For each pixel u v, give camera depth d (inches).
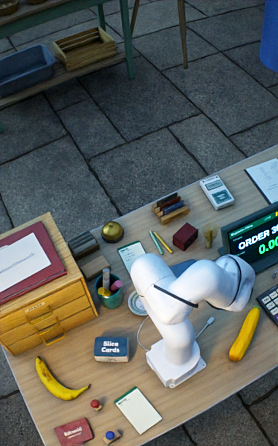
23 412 75.07
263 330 51.46
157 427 45.66
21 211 102.66
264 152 68.33
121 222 62.30
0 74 122.25
